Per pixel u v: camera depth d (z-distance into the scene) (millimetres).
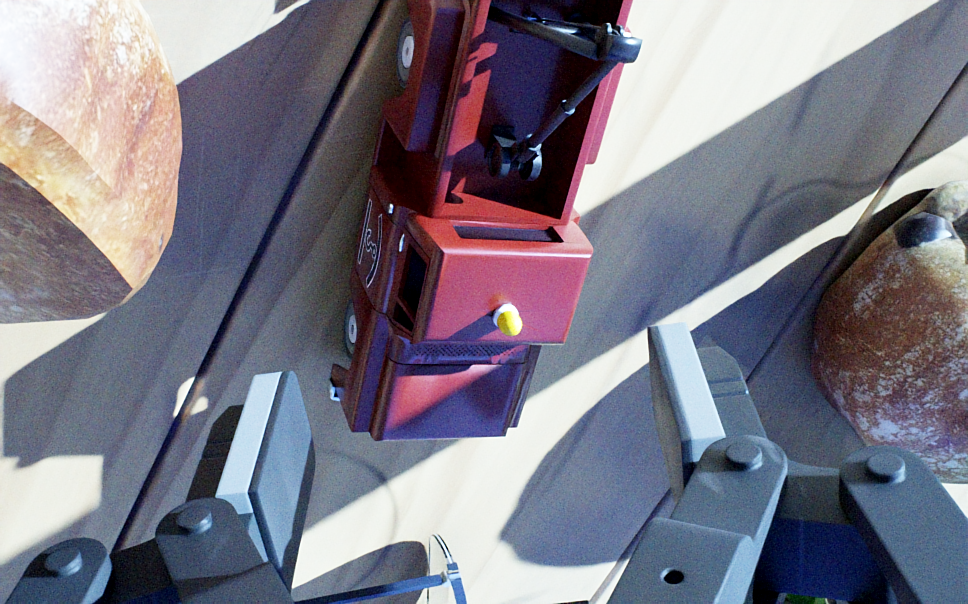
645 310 317
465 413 268
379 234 247
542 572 363
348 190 264
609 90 241
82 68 153
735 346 337
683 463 164
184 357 274
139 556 161
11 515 281
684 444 162
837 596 154
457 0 222
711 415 166
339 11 241
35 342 258
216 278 265
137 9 171
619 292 310
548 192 253
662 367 180
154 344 269
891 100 306
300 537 187
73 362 264
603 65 199
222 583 139
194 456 291
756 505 146
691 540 134
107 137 162
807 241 324
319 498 313
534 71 238
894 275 311
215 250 261
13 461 273
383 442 310
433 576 296
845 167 313
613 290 309
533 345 270
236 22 234
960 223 318
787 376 352
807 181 311
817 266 330
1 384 260
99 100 159
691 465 164
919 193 329
